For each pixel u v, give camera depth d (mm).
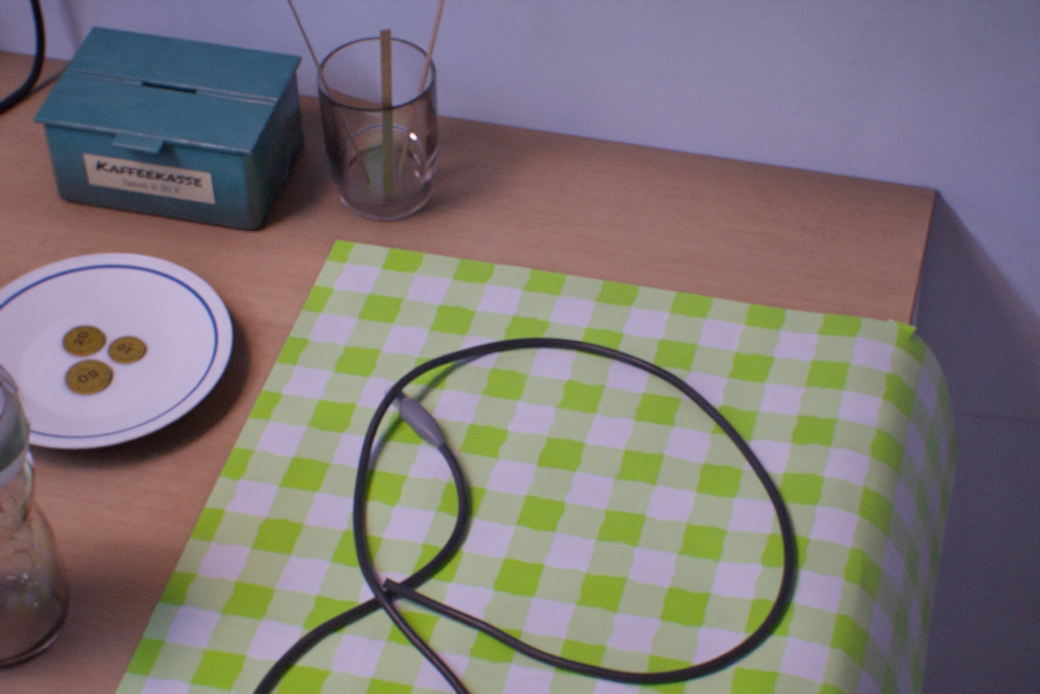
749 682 1057
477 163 1331
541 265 1268
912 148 1293
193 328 1220
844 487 1140
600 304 1243
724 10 1260
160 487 1156
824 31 1253
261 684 1058
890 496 1149
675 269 1263
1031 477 1449
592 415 1184
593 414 1185
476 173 1325
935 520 1215
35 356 1214
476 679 1064
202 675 1070
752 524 1127
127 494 1153
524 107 1345
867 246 1274
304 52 1358
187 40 1318
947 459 1248
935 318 1377
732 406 1187
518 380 1203
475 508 1140
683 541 1122
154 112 1271
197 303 1228
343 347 1224
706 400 1183
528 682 1062
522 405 1190
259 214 1285
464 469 1159
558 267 1266
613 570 1109
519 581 1106
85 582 1112
